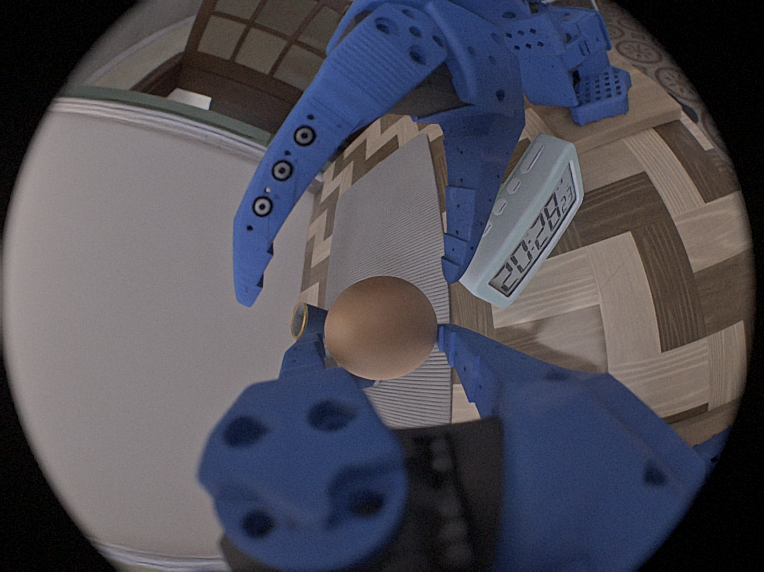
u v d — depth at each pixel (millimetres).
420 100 52
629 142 76
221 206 373
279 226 53
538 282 139
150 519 117
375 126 388
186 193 322
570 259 122
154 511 133
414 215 245
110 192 199
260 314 393
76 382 119
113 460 124
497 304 139
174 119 273
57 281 113
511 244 104
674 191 51
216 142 364
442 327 88
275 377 381
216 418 287
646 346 70
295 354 69
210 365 308
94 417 128
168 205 294
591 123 92
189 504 187
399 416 201
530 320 139
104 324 185
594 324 102
